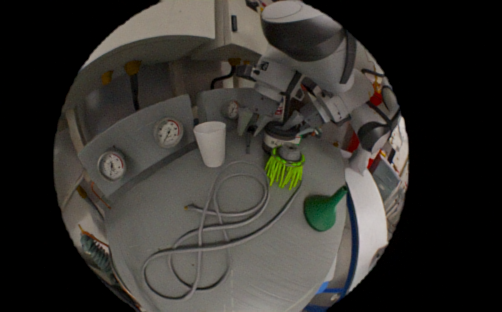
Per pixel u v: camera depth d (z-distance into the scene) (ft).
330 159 0.940
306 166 0.880
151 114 0.565
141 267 0.262
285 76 0.440
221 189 0.748
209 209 0.630
